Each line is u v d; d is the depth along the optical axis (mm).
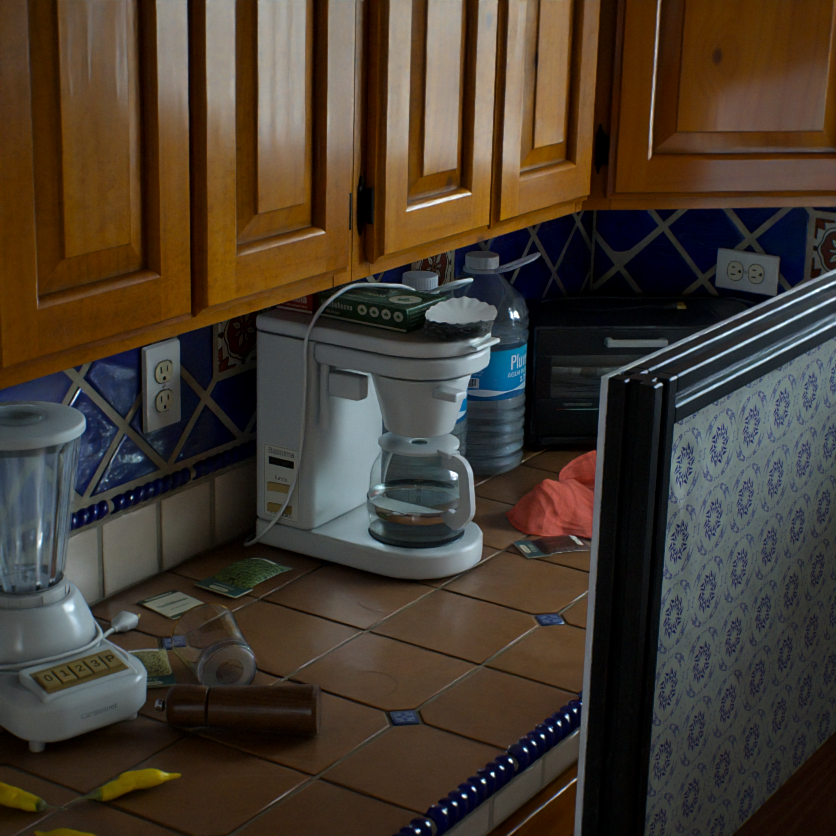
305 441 2416
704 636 1640
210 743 1952
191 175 1816
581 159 2495
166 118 1751
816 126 2586
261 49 1857
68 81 1631
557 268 3198
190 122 1801
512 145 2327
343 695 2072
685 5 2492
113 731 1974
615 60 2502
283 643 2202
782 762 1892
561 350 2877
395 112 2085
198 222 1832
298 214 1975
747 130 2566
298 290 2025
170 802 1829
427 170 2168
